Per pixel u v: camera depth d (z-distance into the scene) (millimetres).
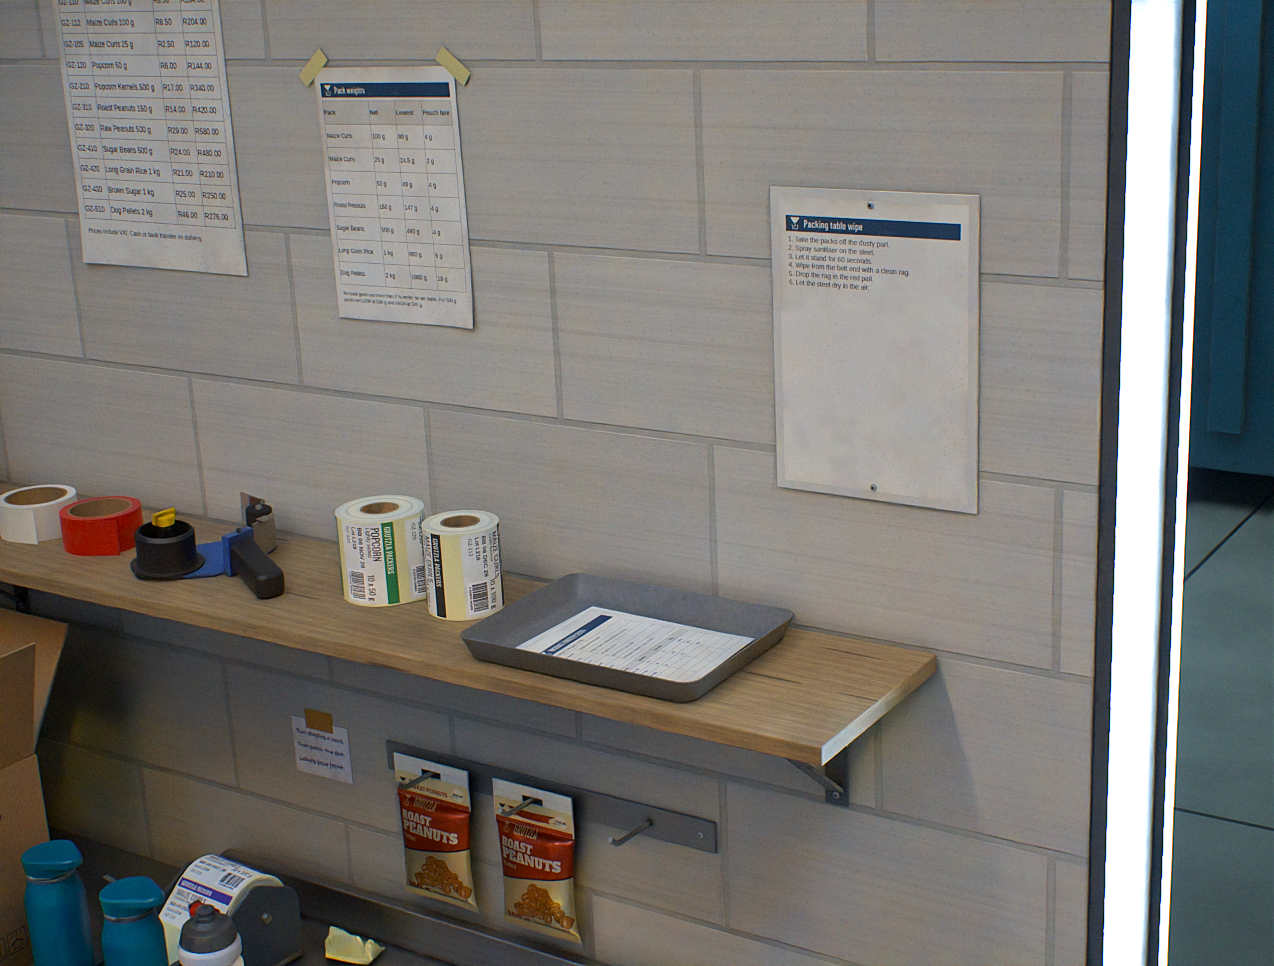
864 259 1918
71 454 2691
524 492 2252
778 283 1980
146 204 2466
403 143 2205
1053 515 1886
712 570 2133
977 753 2009
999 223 1833
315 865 2646
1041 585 1914
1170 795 2086
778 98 1926
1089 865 1977
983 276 1857
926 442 1936
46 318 2640
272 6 2259
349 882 2616
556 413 2193
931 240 1872
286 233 2348
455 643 2097
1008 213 1825
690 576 2152
